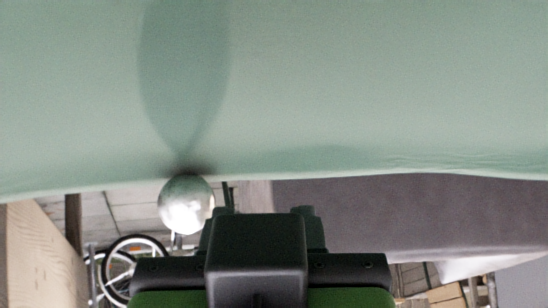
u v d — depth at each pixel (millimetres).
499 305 2061
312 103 343
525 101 358
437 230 1305
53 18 202
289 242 192
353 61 290
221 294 185
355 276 216
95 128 331
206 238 247
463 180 1324
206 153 404
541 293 2004
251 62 279
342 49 275
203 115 341
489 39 269
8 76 240
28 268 1025
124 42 237
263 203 1346
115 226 3747
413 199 1293
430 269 4625
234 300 187
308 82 312
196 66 275
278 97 328
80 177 401
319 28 252
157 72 274
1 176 372
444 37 267
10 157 346
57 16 201
